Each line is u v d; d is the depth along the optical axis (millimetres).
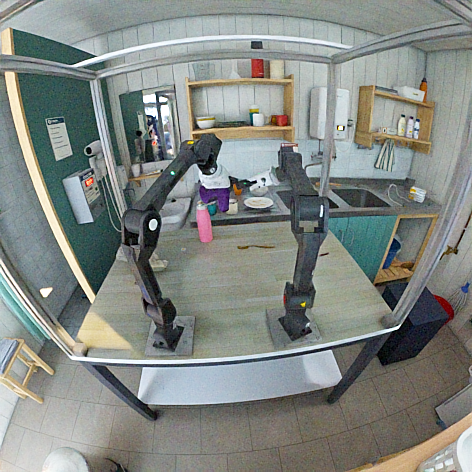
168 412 1185
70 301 2001
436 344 1373
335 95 919
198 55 791
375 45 517
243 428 1104
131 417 1135
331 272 950
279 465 905
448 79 1092
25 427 910
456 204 400
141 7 830
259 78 1238
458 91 1047
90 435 990
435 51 1085
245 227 1322
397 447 853
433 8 544
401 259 2169
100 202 1137
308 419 1115
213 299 857
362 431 992
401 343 1164
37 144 711
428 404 1012
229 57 803
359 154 1763
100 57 616
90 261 1165
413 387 1143
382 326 685
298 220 497
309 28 1163
